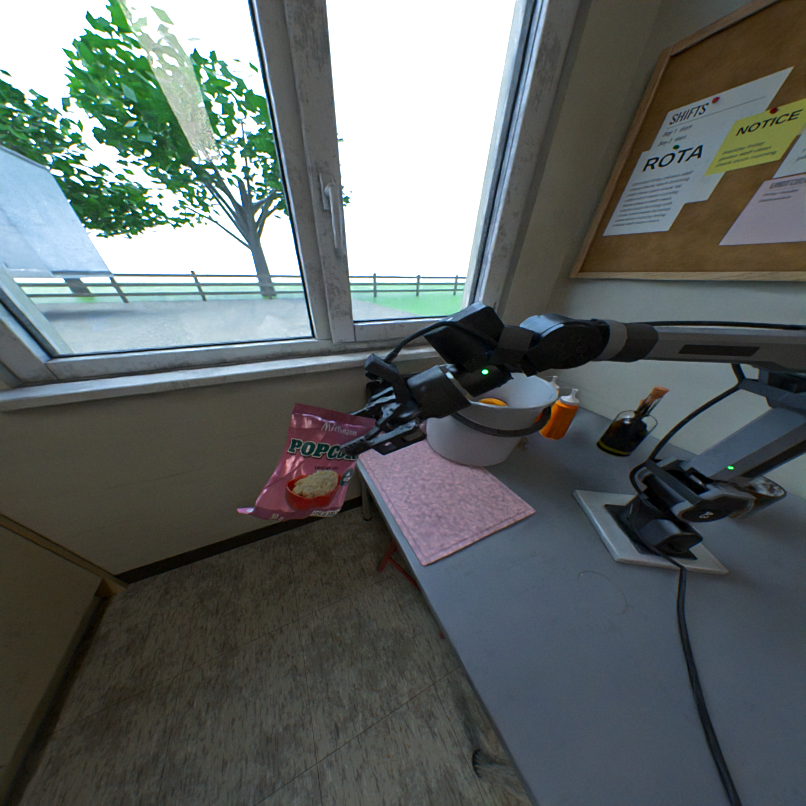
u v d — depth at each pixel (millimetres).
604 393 838
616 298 744
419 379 291
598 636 320
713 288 580
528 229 726
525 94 551
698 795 222
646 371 726
